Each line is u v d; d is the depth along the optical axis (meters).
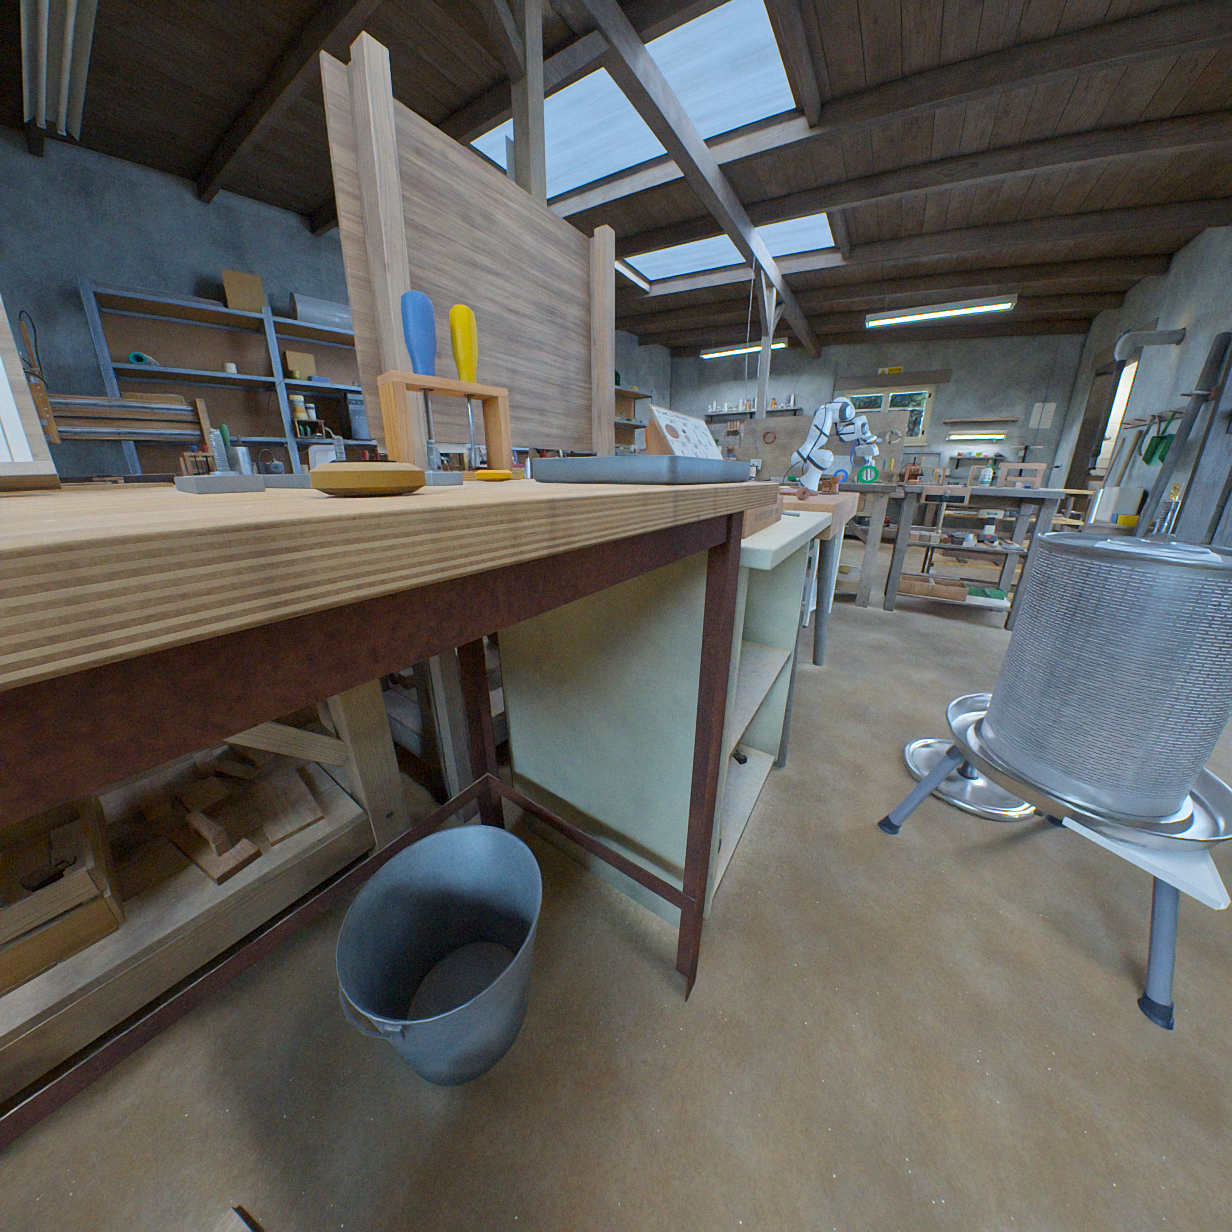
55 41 1.378
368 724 0.805
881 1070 0.595
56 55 1.432
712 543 0.406
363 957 0.587
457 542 0.123
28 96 1.561
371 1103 0.560
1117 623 0.628
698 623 0.606
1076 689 0.684
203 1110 0.538
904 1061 0.604
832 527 1.020
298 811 0.809
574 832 0.801
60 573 0.061
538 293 1.037
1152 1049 0.589
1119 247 2.853
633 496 0.203
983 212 2.697
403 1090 0.575
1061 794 0.715
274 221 3.143
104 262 2.562
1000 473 2.489
